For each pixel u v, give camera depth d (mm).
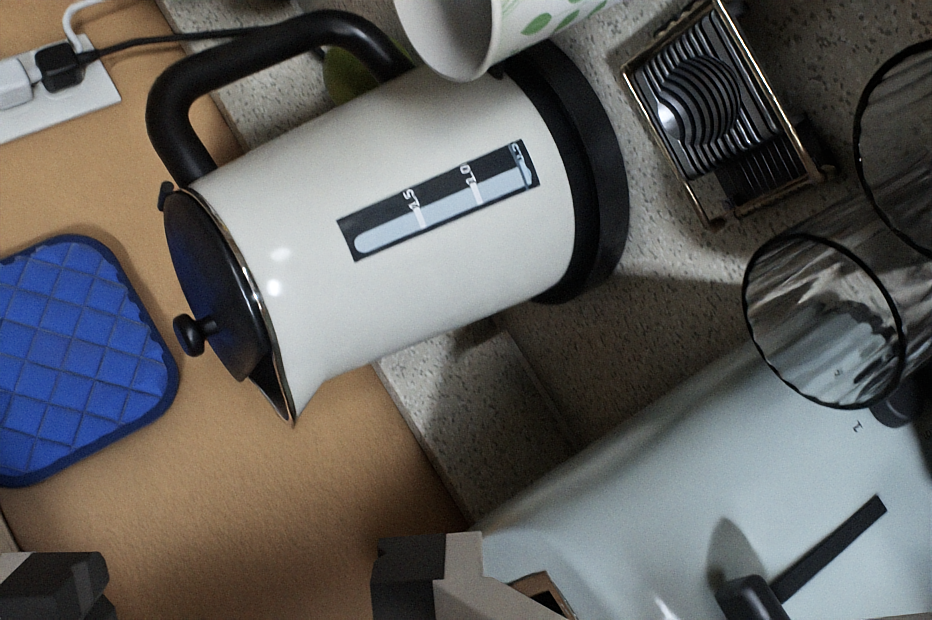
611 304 567
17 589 116
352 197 448
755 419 353
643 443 353
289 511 617
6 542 540
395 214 452
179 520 592
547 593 513
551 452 669
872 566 337
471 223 471
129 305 607
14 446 552
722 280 476
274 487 619
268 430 632
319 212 441
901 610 334
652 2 430
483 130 475
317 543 615
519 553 356
